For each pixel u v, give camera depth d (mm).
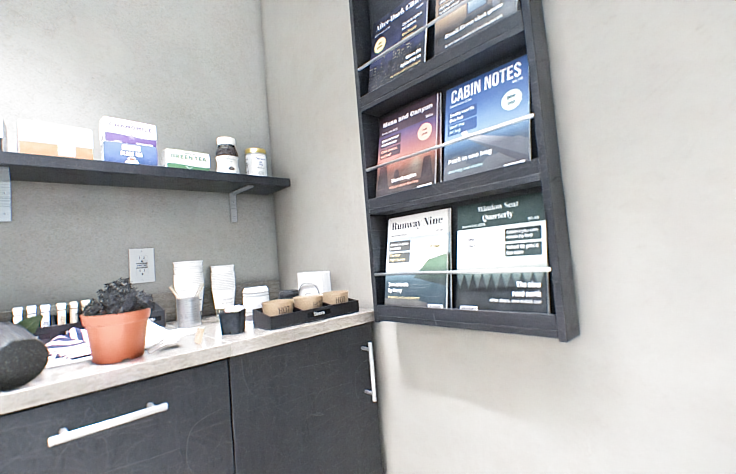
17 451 591
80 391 636
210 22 1491
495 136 797
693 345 611
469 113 860
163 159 1215
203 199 1404
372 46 1092
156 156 1182
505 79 806
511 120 776
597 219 709
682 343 621
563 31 746
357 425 1065
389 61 1018
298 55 1445
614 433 696
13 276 1028
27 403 590
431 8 961
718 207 586
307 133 1411
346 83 1239
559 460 768
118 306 704
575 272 739
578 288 735
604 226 700
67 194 1127
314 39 1366
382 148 1061
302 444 939
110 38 1245
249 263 1505
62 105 1139
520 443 828
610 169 692
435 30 904
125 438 689
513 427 839
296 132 1466
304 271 1444
